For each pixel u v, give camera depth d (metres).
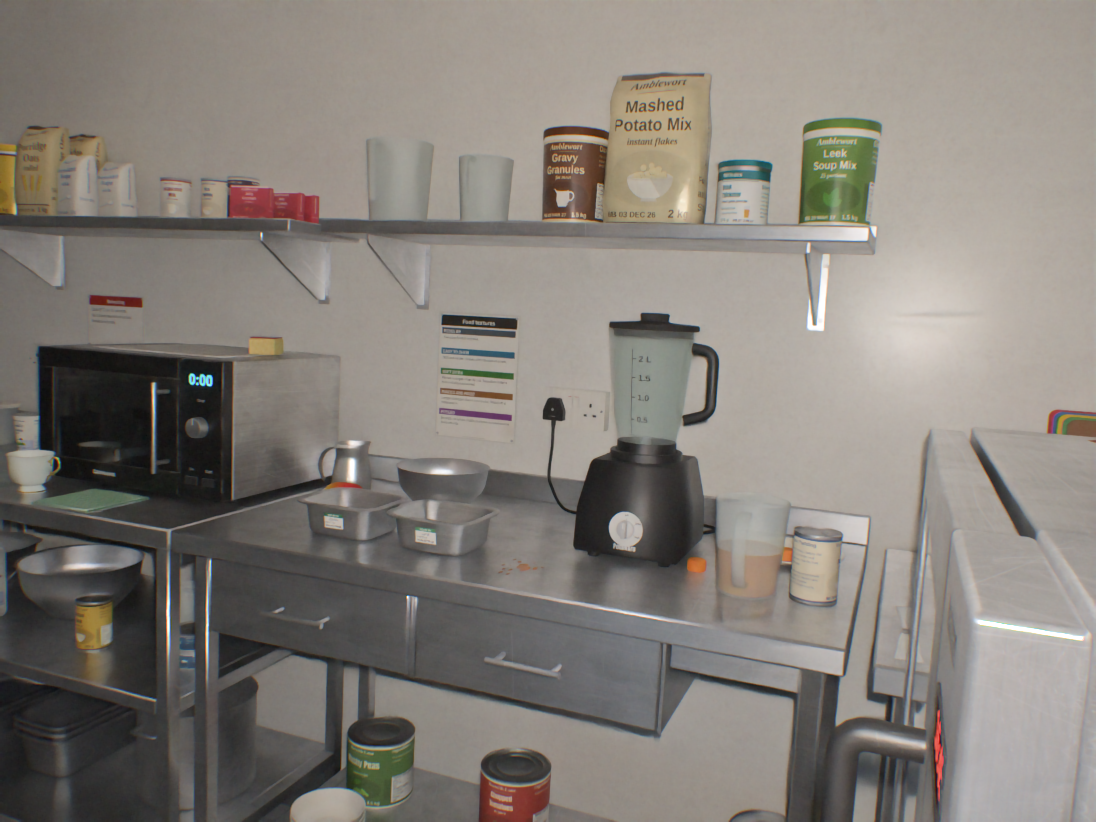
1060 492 0.643
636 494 1.552
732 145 1.826
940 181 1.690
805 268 1.795
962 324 1.698
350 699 2.304
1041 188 1.630
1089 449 0.905
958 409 1.714
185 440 1.822
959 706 0.378
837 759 0.598
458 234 1.777
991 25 1.637
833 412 1.799
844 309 1.774
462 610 1.451
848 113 1.740
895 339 1.744
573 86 1.940
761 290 1.830
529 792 1.876
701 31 1.829
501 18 1.987
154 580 2.433
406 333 2.147
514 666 1.378
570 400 1.966
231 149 2.290
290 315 2.268
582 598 1.361
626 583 1.449
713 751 1.955
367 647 1.526
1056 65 1.604
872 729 0.590
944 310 1.707
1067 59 1.597
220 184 2.176
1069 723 0.358
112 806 1.970
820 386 1.804
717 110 1.831
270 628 1.600
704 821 1.977
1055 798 0.362
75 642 1.980
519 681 1.424
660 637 1.298
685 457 1.660
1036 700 0.361
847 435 1.793
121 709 2.174
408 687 2.234
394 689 2.250
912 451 1.751
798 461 1.833
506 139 2.008
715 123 1.835
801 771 1.268
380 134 2.126
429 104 2.071
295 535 1.637
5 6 2.536
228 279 2.330
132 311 2.458
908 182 1.711
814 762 1.261
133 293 2.454
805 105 1.768
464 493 1.843
